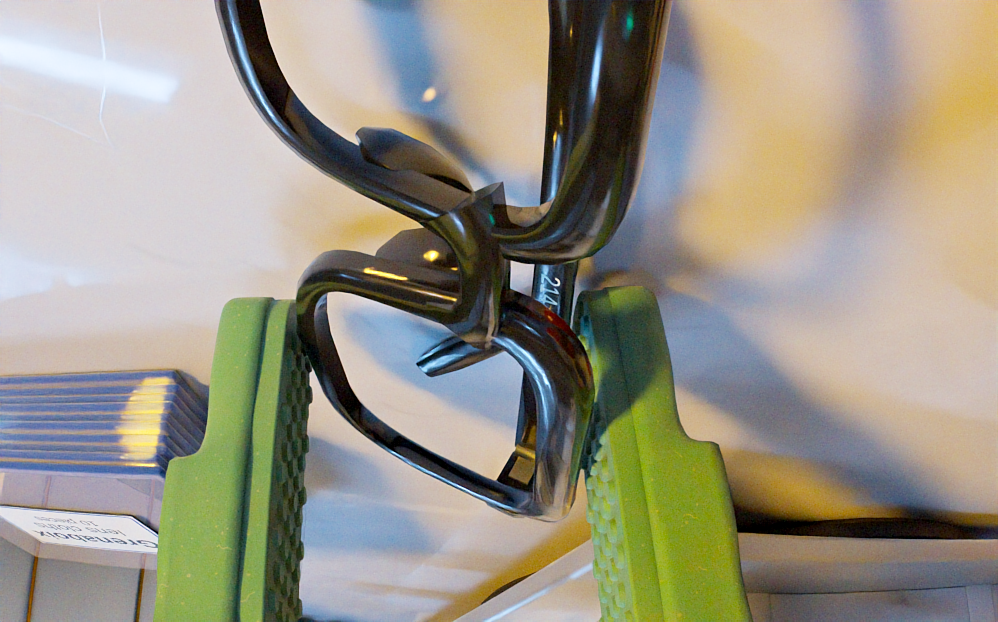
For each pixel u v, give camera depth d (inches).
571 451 3.89
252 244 4.60
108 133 3.74
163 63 3.37
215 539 3.44
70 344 5.62
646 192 4.20
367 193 3.13
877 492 8.45
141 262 4.73
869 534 9.09
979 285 4.84
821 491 8.30
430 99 3.65
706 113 3.69
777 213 4.31
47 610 9.00
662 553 3.49
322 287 3.84
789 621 8.87
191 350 5.67
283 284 4.95
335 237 4.55
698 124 3.75
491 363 5.79
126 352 5.71
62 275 4.83
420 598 12.45
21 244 4.52
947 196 4.08
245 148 3.90
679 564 3.45
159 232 4.47
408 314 5.24
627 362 4.13
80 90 3.46
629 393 4.03
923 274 4.76
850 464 7.63
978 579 9.87
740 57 3.37
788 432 6.88
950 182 3.97
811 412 6.53
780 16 3.14
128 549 7.29
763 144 3.85
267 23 3.22
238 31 2.71
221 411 3.89
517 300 3.43
